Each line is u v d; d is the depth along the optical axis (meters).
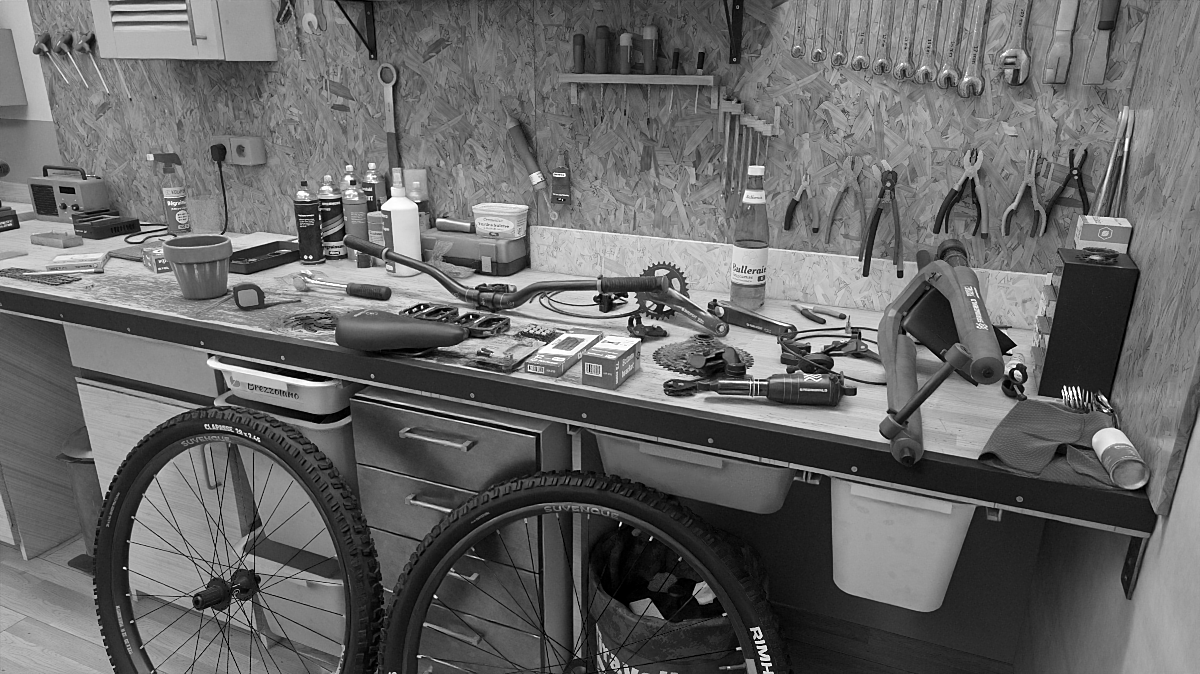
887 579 1.243
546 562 1.505
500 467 1.442
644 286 1.553
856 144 1.692
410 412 1.488
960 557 1.879
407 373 1.435
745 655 1.281
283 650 1.931
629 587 1.689
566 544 1.584
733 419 1.222
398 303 1.787
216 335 1.605
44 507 2.286
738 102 1.741
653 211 1.918
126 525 1.682
